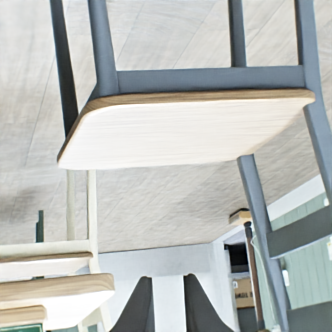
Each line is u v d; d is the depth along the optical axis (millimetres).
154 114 1432
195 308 193
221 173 4189
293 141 3728
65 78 1750
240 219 5277
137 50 2437
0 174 3663
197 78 1444
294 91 1455
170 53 2493
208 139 1638
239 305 6915
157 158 1737
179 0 2137
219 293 6533
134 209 4843
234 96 1426
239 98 1427
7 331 1227
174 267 6465
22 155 3403
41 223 4516
